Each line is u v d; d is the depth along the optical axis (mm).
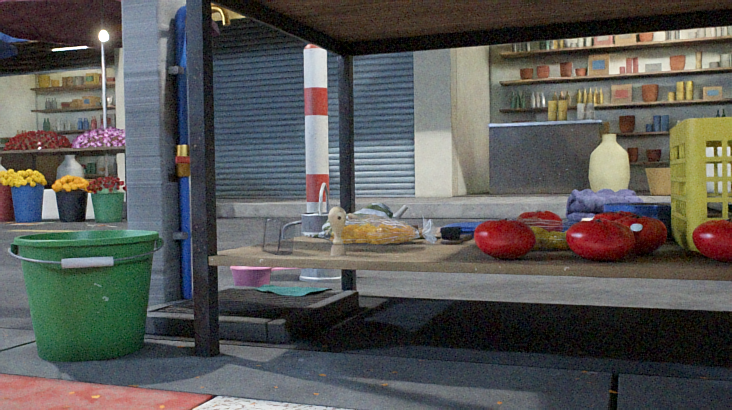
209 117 1400
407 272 2641
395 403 1095
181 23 1824
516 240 1226
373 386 1187
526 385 1179
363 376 1249
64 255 1349
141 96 1813
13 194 6599
